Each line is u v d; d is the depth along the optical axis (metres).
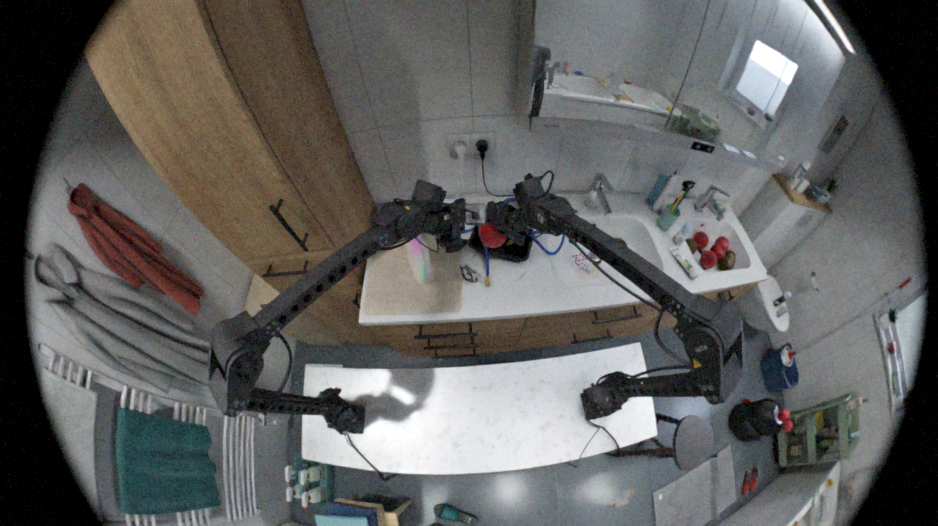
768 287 1.172
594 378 0.749
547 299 0.788
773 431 0.768
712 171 0.862
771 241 1.030
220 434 0.733
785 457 0.721
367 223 0.933
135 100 0.141
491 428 0.691
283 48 0.340
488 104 0.691
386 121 0.709
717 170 0.852
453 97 0.664
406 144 0.793
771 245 1.073
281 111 0.396
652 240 0.895
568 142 0.813
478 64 0.579
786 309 0.969
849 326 0.529
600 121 0.593
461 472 0.624
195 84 0.204
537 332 0.985
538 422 0.693
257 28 0.244
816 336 0.852
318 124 0.554
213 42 0.166
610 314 0.889
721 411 1.190
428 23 0.464
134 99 0.137
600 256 0.447
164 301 0.586
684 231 0.813
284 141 0.427
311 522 0.954
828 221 0.731
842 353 0.559
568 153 0.854
